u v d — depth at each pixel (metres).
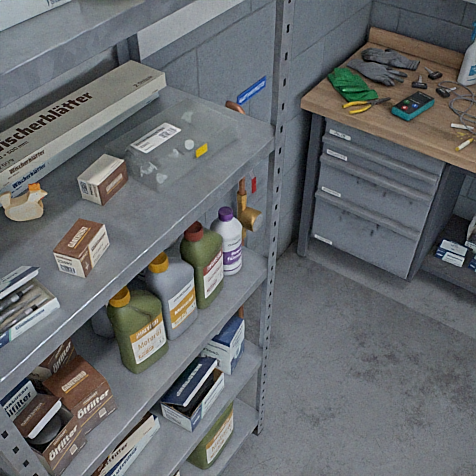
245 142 1.047
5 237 0.875
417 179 1.978
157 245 0.879
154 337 1.110
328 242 2.458
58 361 1.072
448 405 2.122
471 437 2.034
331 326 2.370
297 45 1.857
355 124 1.929
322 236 2.456
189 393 1.418
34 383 1.108
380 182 2.050
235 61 1.586
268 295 1.434
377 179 2.052
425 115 1.930
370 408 2.114
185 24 1.330
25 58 0.530
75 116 0.998
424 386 2.178
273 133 1.068
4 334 0.728
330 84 2.059
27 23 0.582
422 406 2.120
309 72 2.027
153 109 1.121
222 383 1.556
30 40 0.556
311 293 2.490
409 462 1.970
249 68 1.666
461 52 2.151
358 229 2.303
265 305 1.455
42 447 0.950
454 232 2.516
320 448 2.006
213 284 1.239
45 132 0.965
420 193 2.001
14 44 0.550
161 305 1.078
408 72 2.131
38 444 0.946
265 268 1.348
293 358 2.262
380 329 2.361
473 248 2.416
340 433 2.045
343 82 2.047
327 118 2.004
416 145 1.841
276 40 0.959
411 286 2.522
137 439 1.398
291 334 2.341
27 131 0.967
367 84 2.064
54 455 0.956
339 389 2.168
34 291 0.796
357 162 2.086
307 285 2.521
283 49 0.934
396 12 2.199
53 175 0.978
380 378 2.202
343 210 2.284
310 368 2.231
